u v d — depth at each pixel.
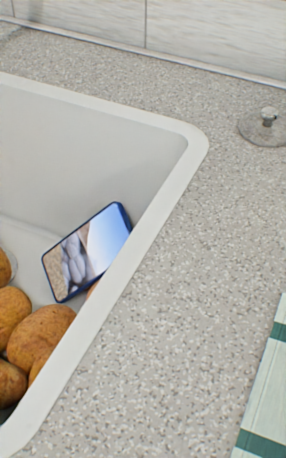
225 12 0.677
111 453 0.390
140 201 0.723
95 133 0.685
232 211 0.550
